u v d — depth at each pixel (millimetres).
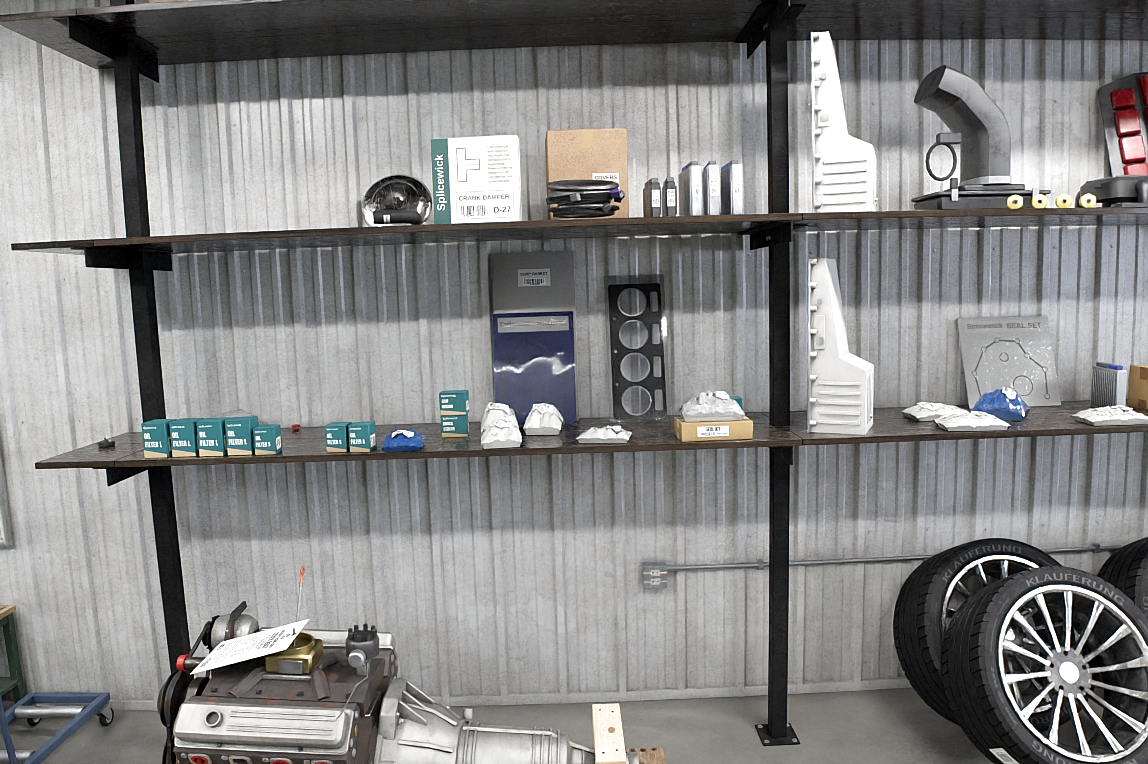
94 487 3350
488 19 2780
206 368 3298
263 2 2516
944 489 3378
